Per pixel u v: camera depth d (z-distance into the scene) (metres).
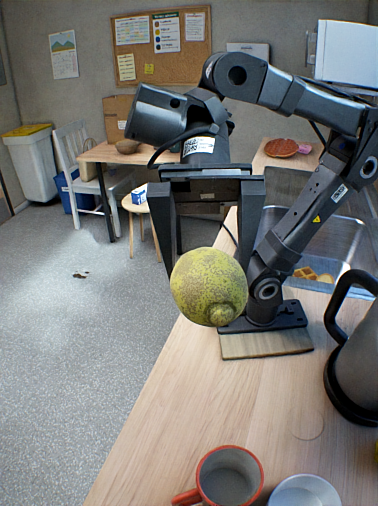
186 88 2.170
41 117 2.736
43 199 2.907
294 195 1.113
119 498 0.352
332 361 0.511
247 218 0.310
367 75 1.027
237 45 1.769
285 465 0.383
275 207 1.035
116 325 1.791
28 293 2.029
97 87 2.383
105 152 2.157
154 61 2.107
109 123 2.222
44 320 1.822
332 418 0.436
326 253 1.052
